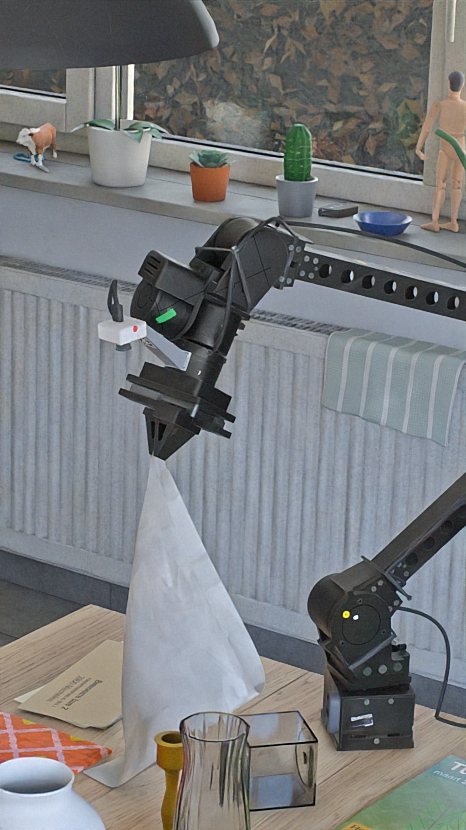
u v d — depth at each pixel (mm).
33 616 4828
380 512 4267
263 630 4624
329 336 4236
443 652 4264
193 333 2344
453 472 4160
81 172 4564
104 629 2849
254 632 4639
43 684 2685
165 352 2317
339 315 4351
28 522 4789
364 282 2441
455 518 2538
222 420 2356
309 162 4215
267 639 4624
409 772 2496
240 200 4360
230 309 2355
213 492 4490
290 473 4366
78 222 4667
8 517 4826
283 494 4391
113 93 4663
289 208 4224
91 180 4492
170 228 4535
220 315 2344
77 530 4715
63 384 4645
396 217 4172
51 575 4926
